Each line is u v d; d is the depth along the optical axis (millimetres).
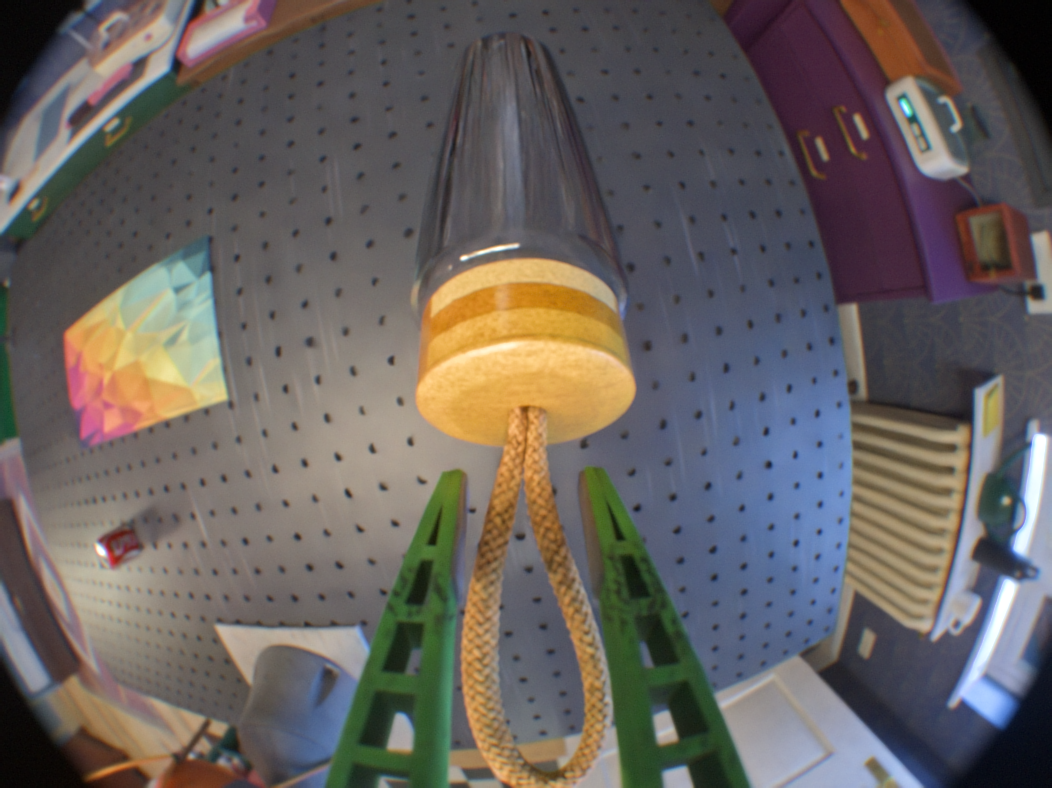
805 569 591
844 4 415
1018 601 444
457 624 573
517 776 59
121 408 525
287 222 522
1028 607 403
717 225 544
